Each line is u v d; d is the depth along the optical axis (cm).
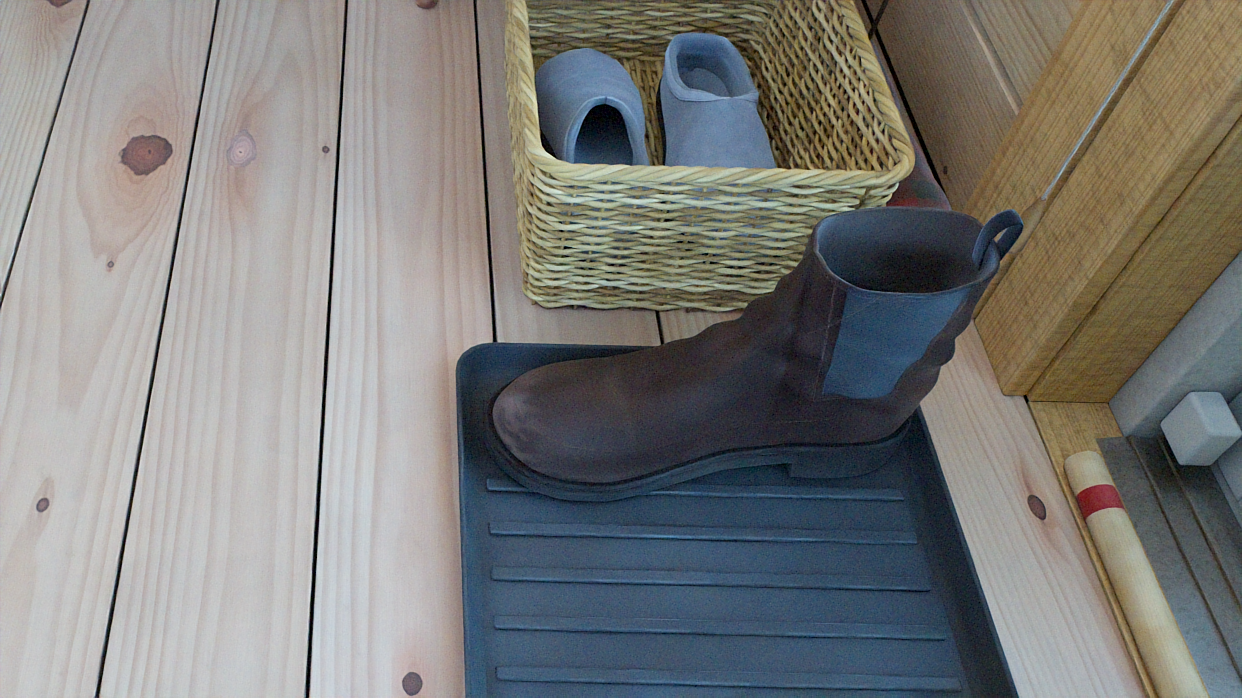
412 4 117.0
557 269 86.9
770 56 104.5
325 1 117.2
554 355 86.3
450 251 95.7
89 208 98.3
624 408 77.3
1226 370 78.1
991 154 92.8
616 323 91.0
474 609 74.7
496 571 76.5
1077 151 78.0
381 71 110.3
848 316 67.9
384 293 92.7
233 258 94.9
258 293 92.5
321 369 87.8
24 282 93.0
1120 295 77.3
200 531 79.0
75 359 88.1
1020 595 76.7
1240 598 76.1
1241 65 63.6
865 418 75.8
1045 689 72.7
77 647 73.7
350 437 84.0
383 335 90.0
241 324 90.5
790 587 76.4
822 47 94.0
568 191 79.7
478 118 106.2
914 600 76.0
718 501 80.5
